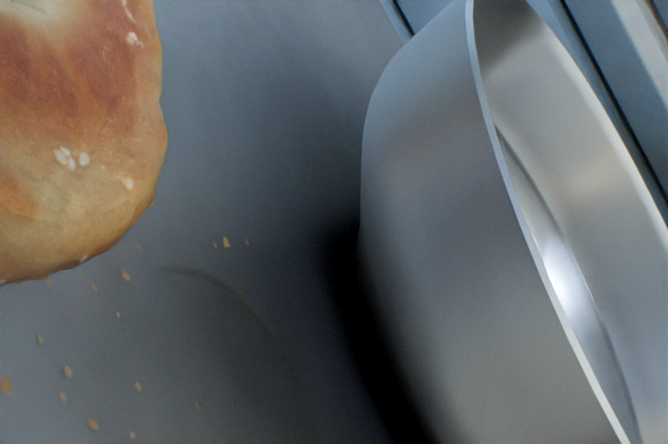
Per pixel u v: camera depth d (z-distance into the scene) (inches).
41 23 5.78
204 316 8.04
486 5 11.22
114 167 5.85
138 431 6.88
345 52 12.82
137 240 7.72
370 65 13.38
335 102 11.92
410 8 58.12
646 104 57.03
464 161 8.64
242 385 8.09
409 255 8.86
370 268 9.76
